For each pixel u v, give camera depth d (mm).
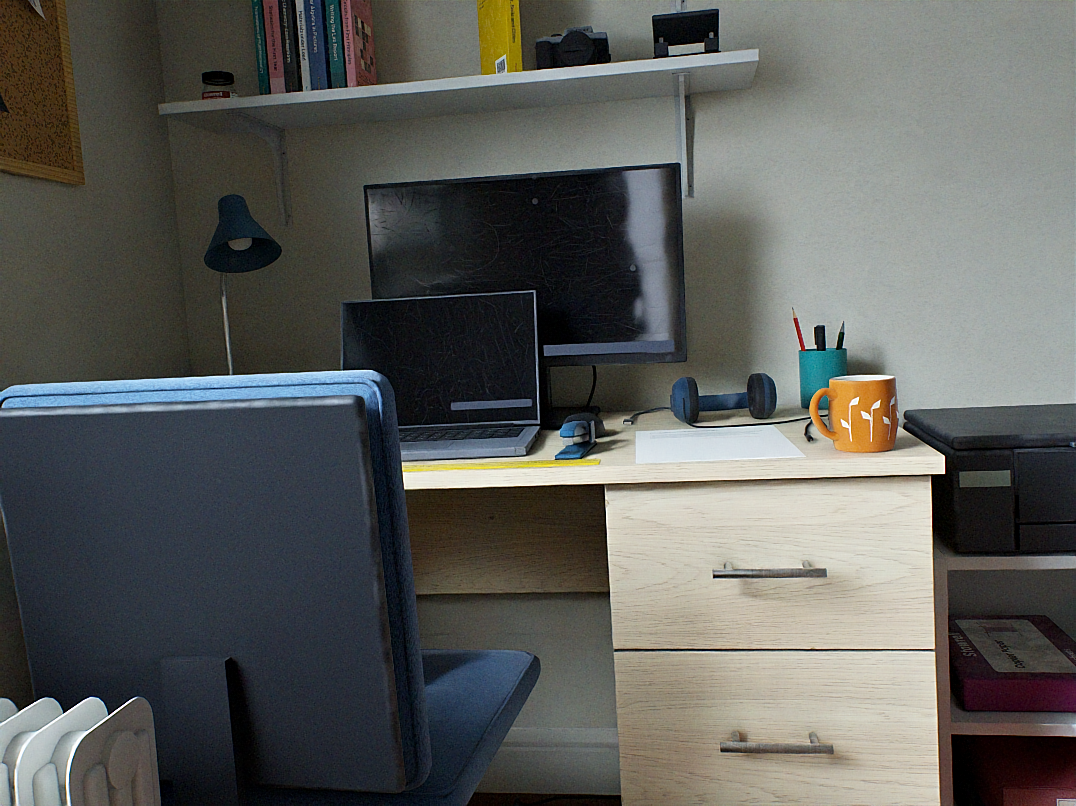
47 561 1030
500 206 1701
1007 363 1783
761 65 1791
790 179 1804
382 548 976
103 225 1734
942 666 1448
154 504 991
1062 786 1445
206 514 981
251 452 958
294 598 979
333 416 933
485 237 1713
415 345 1649
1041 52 1724
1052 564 1411
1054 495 1400
